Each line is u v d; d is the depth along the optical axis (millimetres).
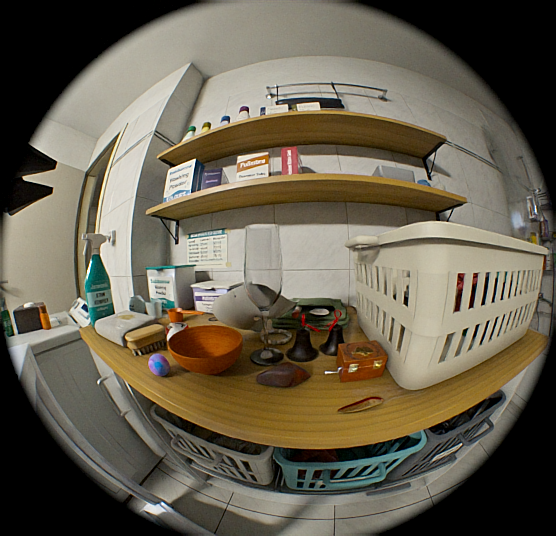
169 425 209
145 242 565
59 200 451
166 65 337
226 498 219
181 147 461
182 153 504
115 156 520
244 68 548
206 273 663
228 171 615
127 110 527
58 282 533
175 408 136
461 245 91
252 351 301
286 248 597
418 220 491
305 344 274
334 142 510
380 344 227
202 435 284
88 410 164
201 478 260
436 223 95
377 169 400
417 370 123
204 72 528
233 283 550
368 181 354
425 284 119
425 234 105
